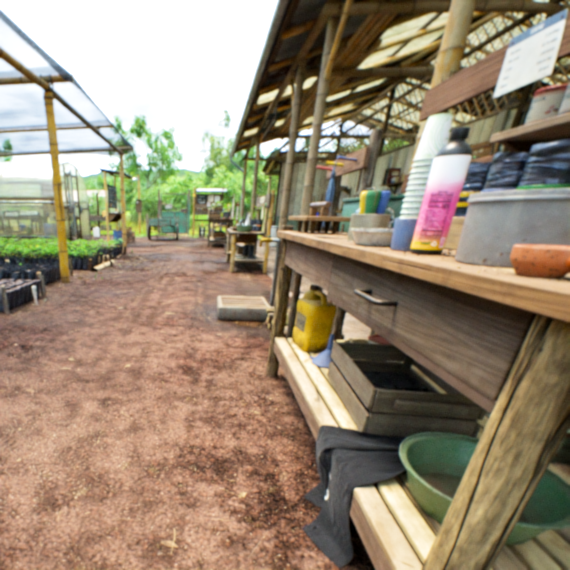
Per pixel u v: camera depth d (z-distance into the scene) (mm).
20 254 6286
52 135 3910
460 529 479
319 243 1085
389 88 7633
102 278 4947
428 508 748
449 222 641
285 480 1204
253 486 1176
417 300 621
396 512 770
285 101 6990
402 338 663
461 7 1498
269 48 4037
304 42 4039
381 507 781
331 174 1940
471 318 492
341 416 1143
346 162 1878
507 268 485
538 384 381
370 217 930
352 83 6792
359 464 916
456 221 792
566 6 2926
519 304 380
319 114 3491
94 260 5993
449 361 532
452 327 529
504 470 424
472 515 462
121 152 7470
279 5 3253
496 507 441
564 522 628
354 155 1776
